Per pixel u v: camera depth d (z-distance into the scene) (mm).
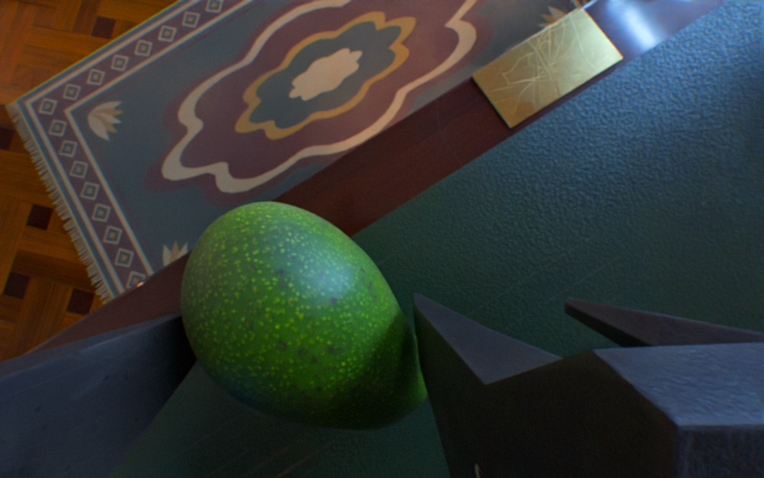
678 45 128
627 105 126
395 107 917
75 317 904
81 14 1013
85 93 974
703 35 128
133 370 71
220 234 73
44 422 55
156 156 939
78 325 129
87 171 945
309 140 919
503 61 130
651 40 129
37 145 963
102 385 65
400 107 916
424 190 127
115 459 67
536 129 127
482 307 120
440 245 124
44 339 902
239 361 66
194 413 122
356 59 940
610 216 122
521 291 120
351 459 117
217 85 954
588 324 62
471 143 129
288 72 946
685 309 117
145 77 969
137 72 972
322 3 966
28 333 907
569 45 130
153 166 936
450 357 51
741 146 122
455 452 54
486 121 129
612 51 128
